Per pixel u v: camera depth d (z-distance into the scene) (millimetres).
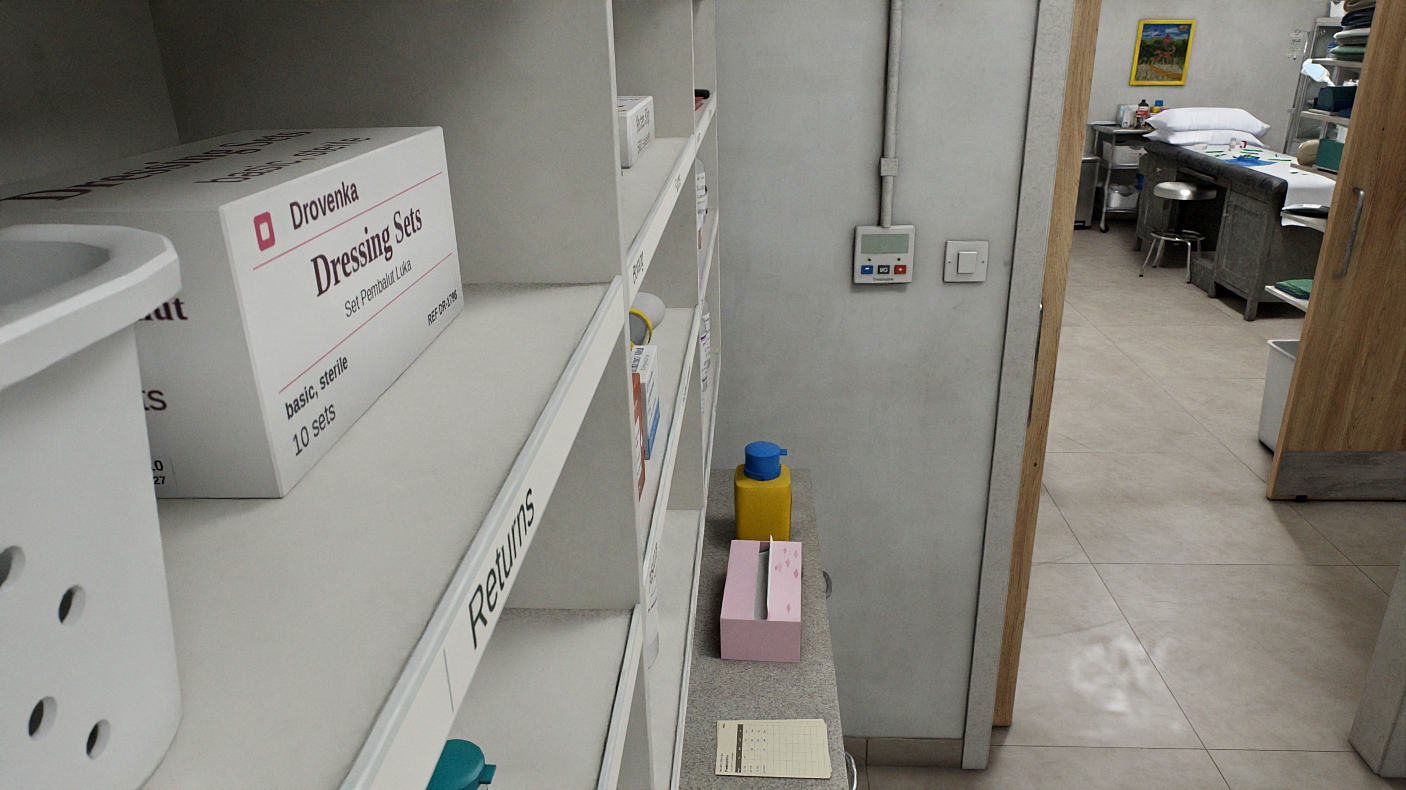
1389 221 3260
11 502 133
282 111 490
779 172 1885
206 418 277
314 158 341
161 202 262
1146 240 7268
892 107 1805
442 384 375
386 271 369
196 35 478
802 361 2033
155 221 255
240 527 271
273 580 245
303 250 300
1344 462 3602
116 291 140
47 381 138
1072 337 5561
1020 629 2427
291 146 377
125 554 161
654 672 992
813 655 1447
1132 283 6618
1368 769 2384
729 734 1290
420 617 228
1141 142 8119
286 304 289
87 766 156
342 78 482
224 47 479
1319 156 3607
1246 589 3129
